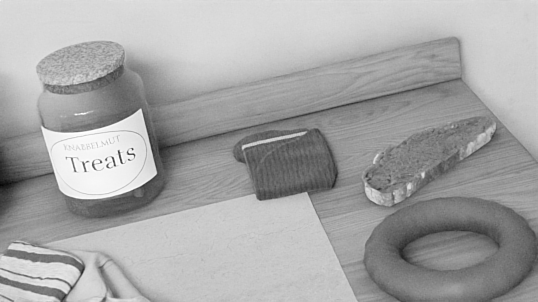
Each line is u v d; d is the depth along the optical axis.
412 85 1.248
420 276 0.874
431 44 1.234
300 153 1.130
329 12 1.228
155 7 1.187
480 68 1.296
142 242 1.049
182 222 1.070
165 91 1.233
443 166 1.070
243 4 1.204
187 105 1.207
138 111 1.077
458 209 0.959
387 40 1.257
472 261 0.932
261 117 1.231
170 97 1.238
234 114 1.223
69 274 0.984
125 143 1.072
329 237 1.004
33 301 0.972
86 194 1.089
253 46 1.229
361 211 1.035
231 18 1.209
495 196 1.019
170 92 1.235
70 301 0.968
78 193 1.093
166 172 1.172
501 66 1.300
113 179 1.081
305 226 1.025
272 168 1.116
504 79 1.309
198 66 1.227
